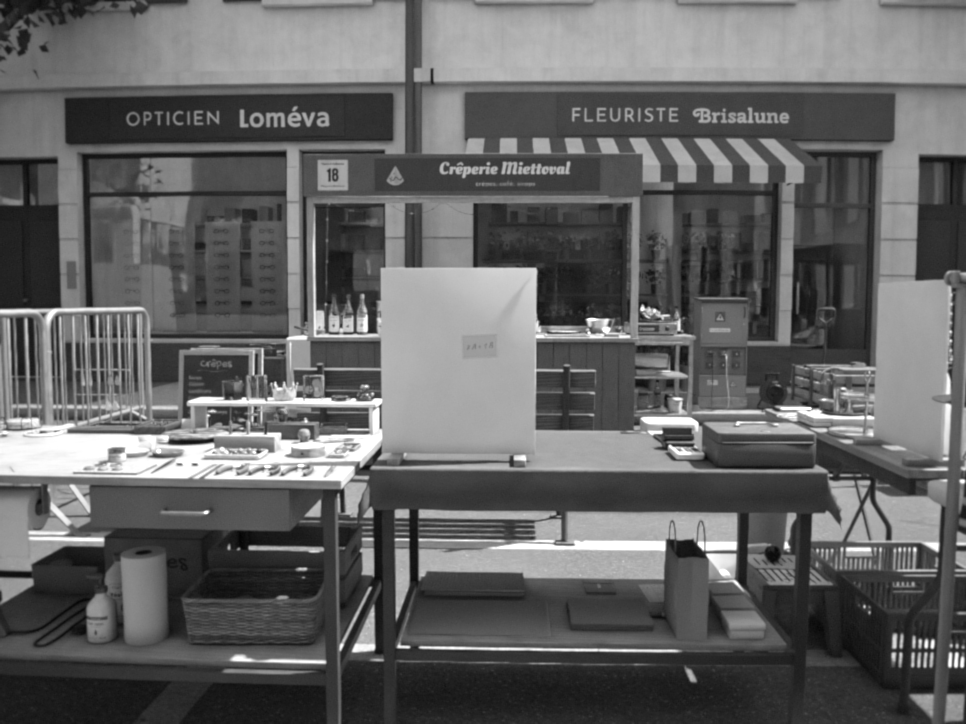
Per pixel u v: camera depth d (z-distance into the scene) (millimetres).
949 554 1711
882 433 2424
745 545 2543
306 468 1959
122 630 2124
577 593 2428
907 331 2271
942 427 2085
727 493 1970
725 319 7702
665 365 7081
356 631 2182
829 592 2580
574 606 2262
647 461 2083
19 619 2184
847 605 2638
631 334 5342
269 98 9884
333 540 1892
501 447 2080
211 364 5582
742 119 9721
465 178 5291
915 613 2186
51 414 4115
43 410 3950
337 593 1911
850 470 3348
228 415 5560
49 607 2276
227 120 9920
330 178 5319
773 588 2585
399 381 2076
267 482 1866
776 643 2062
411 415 2082
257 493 1875
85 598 2333
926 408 2162
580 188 5272
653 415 6718
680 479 1974
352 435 2466
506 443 2079
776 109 9699
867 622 2480
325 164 5313
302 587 2255
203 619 2024
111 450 2035
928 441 2149
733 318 7698
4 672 1949
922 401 2184
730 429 2040
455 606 2312
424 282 2056
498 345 2061
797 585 2015
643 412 6796
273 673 1927
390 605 2048
